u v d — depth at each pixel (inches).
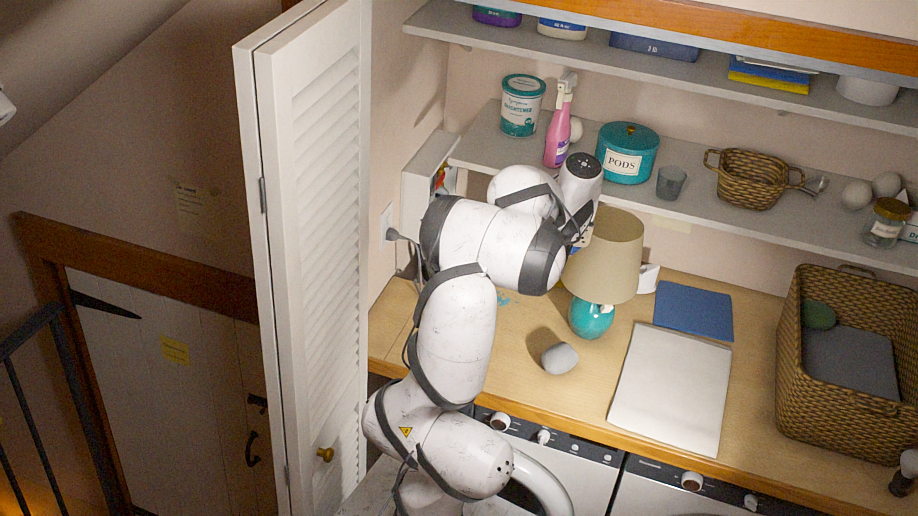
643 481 74.63
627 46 66.08
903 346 75.29
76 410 87.77
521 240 42.89
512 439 77.42
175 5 49.84
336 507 71.91
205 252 65.98
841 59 40.34
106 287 71.98
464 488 46.20
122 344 76.26
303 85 43.65
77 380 80.76
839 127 74.01
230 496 85.74
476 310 41.96
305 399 56.74
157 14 48.28
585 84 79.91
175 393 78.00
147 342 74.70
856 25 40.05
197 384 75.87
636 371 74.59
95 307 74.17
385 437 47.56
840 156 75.50
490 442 46.27
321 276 54.27
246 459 77.10
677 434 68.54
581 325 76.51
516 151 75.26
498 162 73.36
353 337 64.32
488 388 72.02
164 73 56.66
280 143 42.82
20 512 108.24
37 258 72.97
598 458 74.66
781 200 71.62
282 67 40.85
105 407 83.91
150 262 67.66
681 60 65.24
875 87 60.08
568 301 82.74
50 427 91.96
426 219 44.64
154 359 75.90
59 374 84.66
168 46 55.18
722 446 68.57
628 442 68.66
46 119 61.42
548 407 70.70
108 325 75.28
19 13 26.61
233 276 65.77
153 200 64.51
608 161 71.08
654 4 41.87
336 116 49.30
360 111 52.62
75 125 62.61
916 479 67.22
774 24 40.46
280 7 50.48
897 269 65.00
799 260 83.04
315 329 55.62
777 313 83.68
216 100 56.47
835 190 73.77
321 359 58.52
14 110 34.94
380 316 78.74
